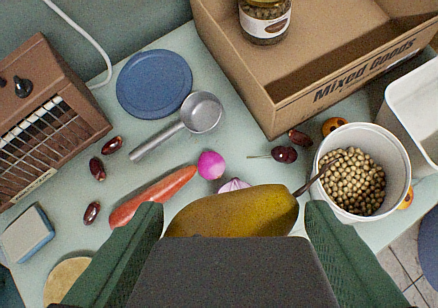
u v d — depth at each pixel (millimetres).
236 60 489
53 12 480
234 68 524
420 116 550
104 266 116
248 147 564
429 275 1163
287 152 507
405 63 584
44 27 492
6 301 877
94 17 536
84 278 107
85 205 557
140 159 574
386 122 500
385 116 493
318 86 456
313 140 558
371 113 564
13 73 428
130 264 123
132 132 591
